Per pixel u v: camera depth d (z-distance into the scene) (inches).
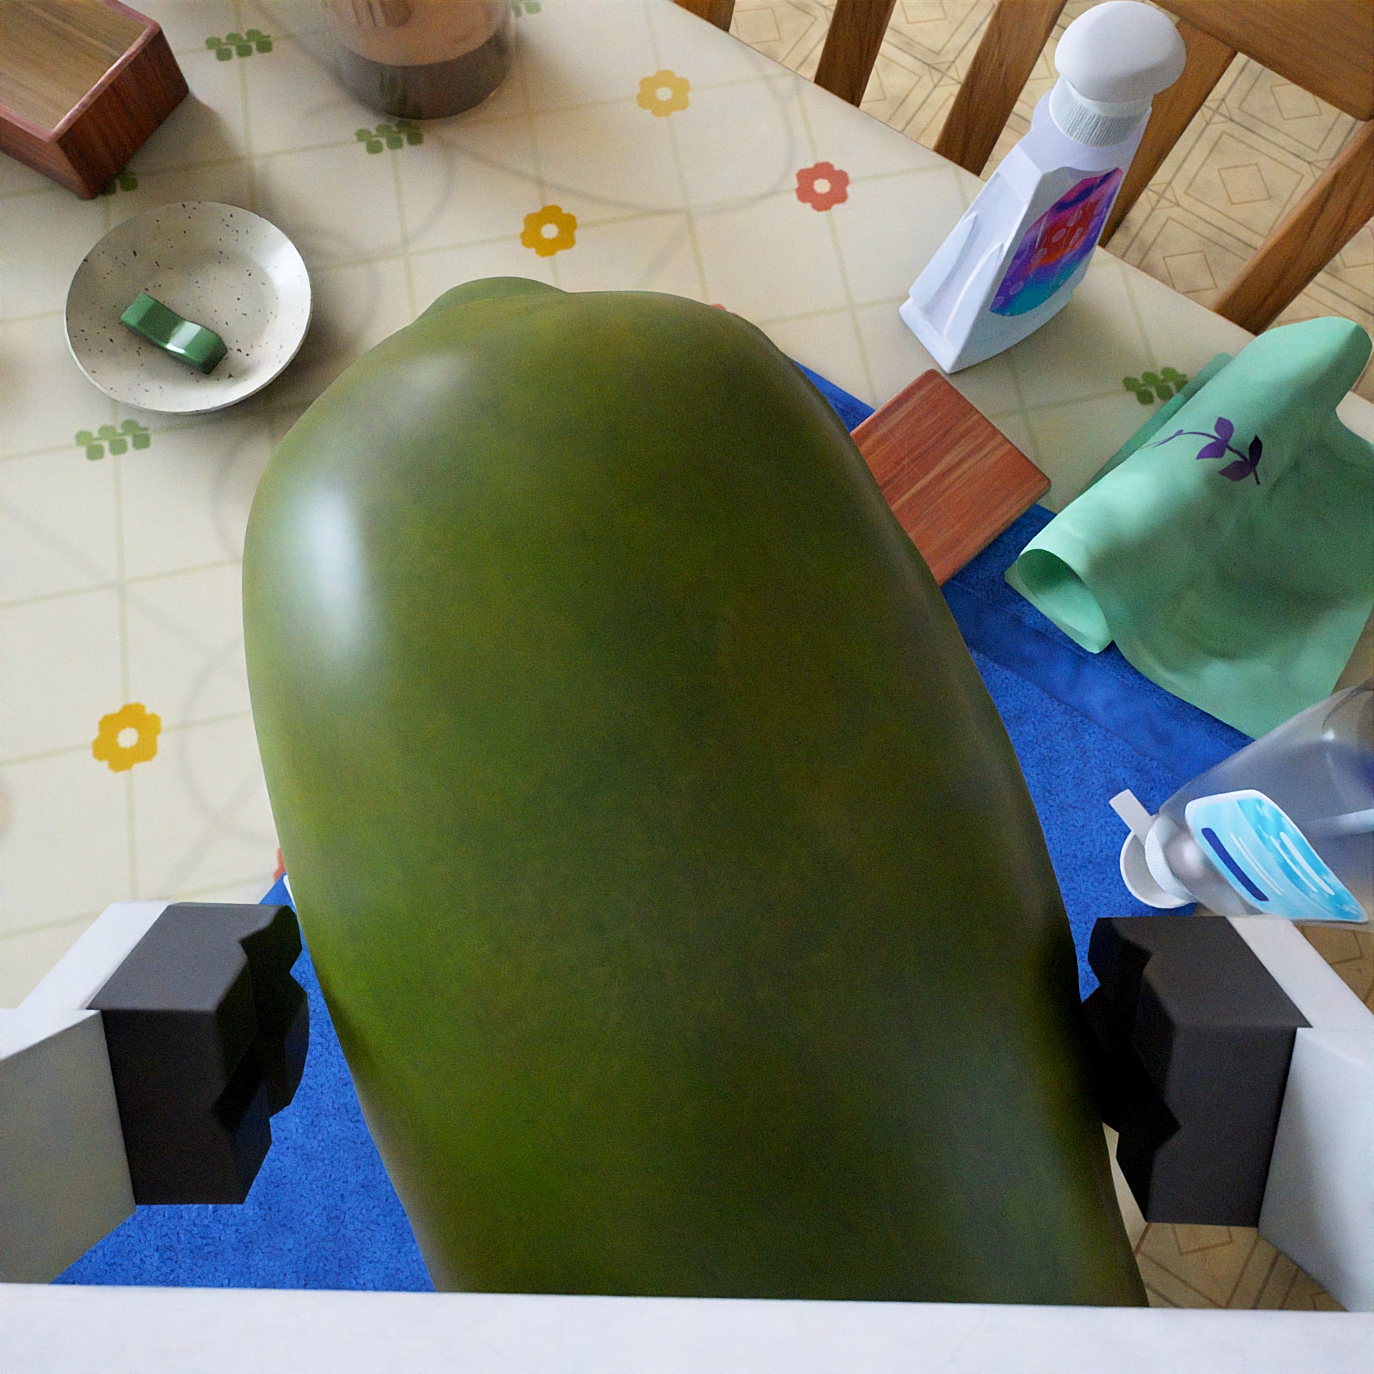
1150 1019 3.41
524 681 3.00
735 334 3.70
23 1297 2.01
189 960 3.53
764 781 3.00
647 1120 2.95
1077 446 20.33
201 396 19.35
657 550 3.09
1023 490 19.41
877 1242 2.97
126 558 18.94
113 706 18.24
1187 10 21.53
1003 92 25.10
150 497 19.27
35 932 17.22
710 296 20.86
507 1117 3.08
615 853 2.95
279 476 3.51
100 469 19.37
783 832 2.99
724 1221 2.95
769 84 22.26
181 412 18.97
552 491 3.11
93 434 19.54
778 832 2.99
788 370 3.85
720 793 2.97
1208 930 3.67
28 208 20.73
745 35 56.79
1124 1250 3.52
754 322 20.75
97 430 19.57
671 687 3.00
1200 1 21.28
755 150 21.81
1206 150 56.08
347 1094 16.62
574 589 3.03
